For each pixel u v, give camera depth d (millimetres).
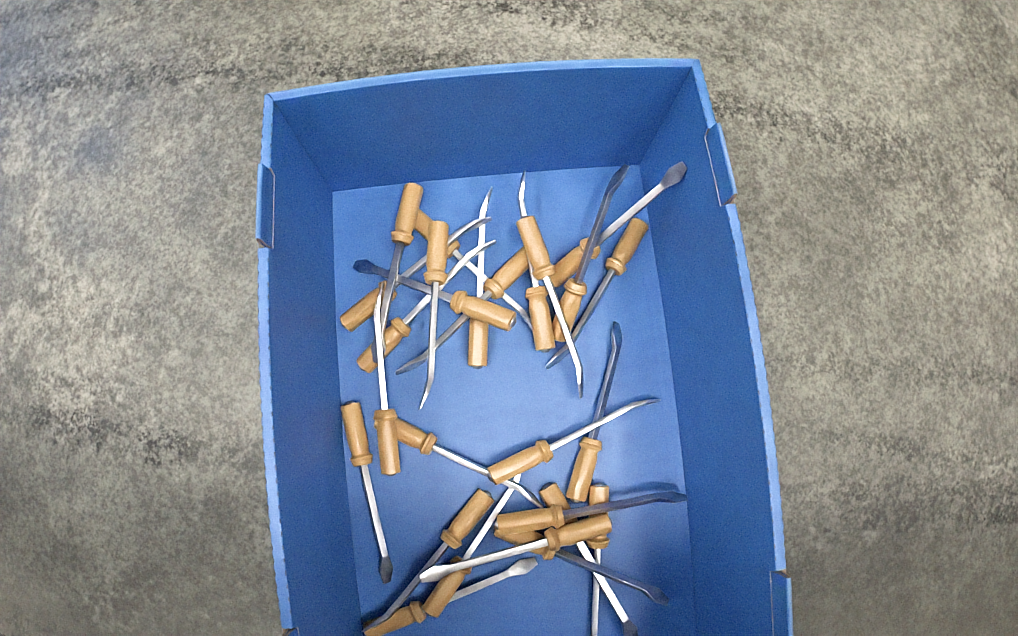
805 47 766
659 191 585
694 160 537
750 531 471
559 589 624
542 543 592
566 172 719
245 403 665
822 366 676
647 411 663
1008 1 808
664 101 569
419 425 659
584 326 671
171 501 641
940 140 741
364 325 681
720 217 494
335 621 521
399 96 524
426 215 685
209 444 655
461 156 659
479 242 673
